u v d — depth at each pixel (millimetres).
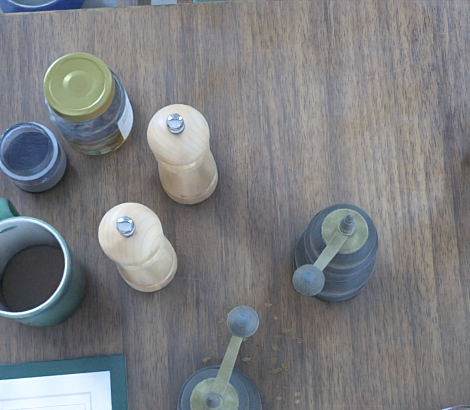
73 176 908
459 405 848
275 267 882
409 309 869
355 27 937
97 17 947
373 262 826
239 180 903
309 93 922
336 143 909
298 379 857
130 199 901
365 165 903
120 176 907
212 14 944
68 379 858
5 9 1753
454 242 883
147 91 927
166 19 944
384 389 853
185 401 723
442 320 866
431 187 896
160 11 947
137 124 919
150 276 827
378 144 907
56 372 860
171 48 937
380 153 905
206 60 933
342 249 743
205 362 863
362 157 905
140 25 944
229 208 897
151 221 750
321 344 864
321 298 864
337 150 907
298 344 865
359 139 909
